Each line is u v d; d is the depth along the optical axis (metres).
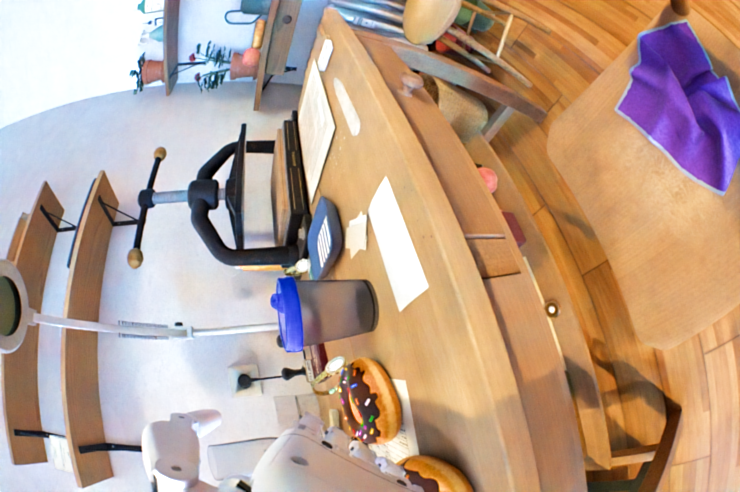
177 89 1.026
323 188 0.440
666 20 0.114
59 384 0.361
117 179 0.712
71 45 0.475
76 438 0.259
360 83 0.290
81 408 0.323
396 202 0.235
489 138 0.843
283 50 0.861
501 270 0.252
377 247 0.273
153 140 0.845
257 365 0.653
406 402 0.233
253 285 0.759
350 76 0.318
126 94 0.895
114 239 0.630
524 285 0.250
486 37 0.912
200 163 0.881
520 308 0.232
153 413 0.481
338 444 0.129
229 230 0.809
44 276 0.442
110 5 0.462
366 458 0.131
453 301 0.176
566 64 0.628
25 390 0.244
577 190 0.349
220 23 0.864
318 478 0.067
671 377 0.390
